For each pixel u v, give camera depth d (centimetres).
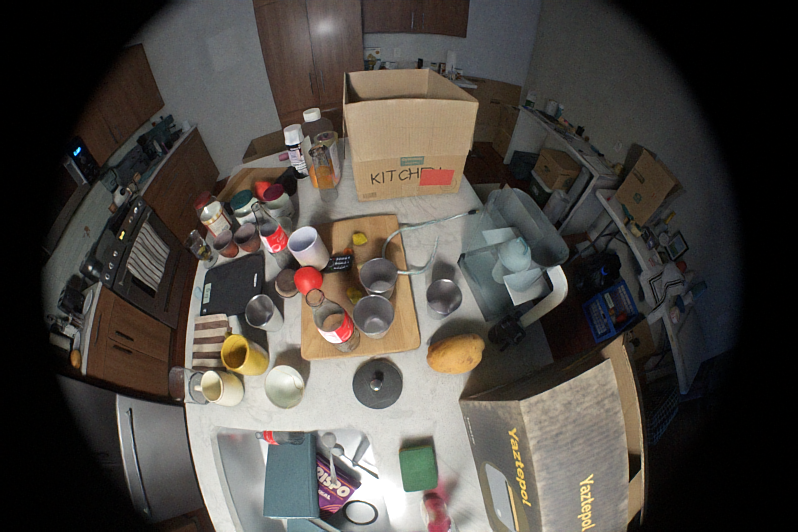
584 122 138.6
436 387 43.0
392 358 46.2
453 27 116.3
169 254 131.3
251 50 114.7
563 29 88.1
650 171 68.8
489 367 44.6
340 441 55.8
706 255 47.0
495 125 240.4
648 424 60.3
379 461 35.2
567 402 16.3
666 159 66.2
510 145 211.1
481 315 50.6
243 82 141.9
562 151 172.3
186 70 94.7
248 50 113.2
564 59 115.6
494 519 22.6
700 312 53.0
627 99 77.0
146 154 113.4
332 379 43.7
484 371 44.2
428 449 34.0
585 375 16.3
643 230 86.9
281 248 49.1
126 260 80.3
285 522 37.1
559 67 128.6
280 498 33.1
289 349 46.6
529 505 13.9
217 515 20.8
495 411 24.7
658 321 99.1
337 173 69.8
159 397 86.4
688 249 62.7
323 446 54.6
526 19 108.9
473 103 43.6
